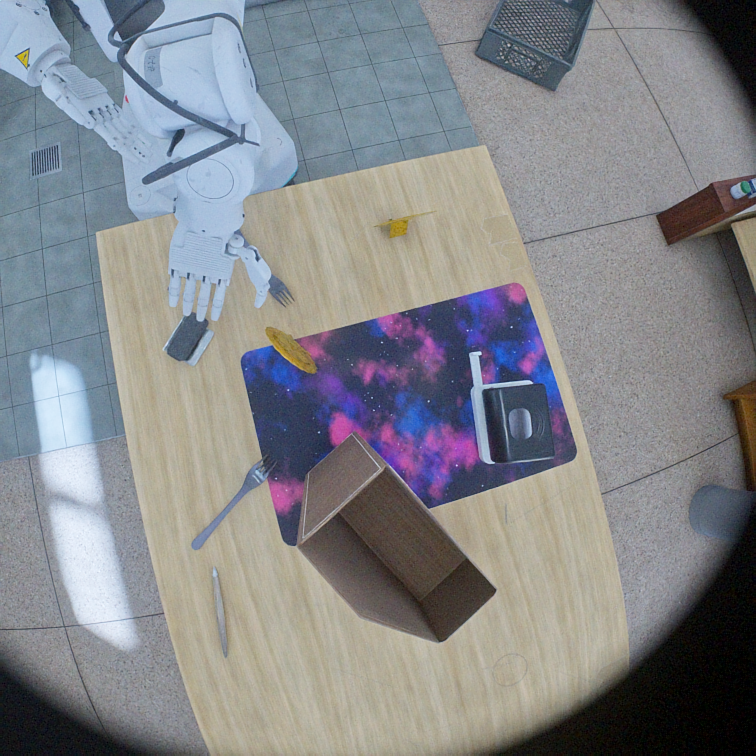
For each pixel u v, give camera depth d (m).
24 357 1.515
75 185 1.653
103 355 1.519
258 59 1.771
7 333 1.532
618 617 0.584
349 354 0.667
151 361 0.665
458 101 1.733
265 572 0.604
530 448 0.573
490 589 0.501
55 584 1.359
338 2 1.839
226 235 0.477
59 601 1.346
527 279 0.693
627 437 1.467
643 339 1.540
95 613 1.342
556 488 0.628
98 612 1.343
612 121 1.731
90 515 1.410
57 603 1.345
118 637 1.326
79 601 1.349
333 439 0.641
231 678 0.571
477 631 0.585
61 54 0.518
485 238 0.707
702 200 1.394
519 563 0.605
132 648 1.319
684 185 1.674
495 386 0.642
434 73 1.760
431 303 0.685
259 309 0.682
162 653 1.318
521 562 0.606
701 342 1.537
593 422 1.479
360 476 0.376
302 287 0.689
